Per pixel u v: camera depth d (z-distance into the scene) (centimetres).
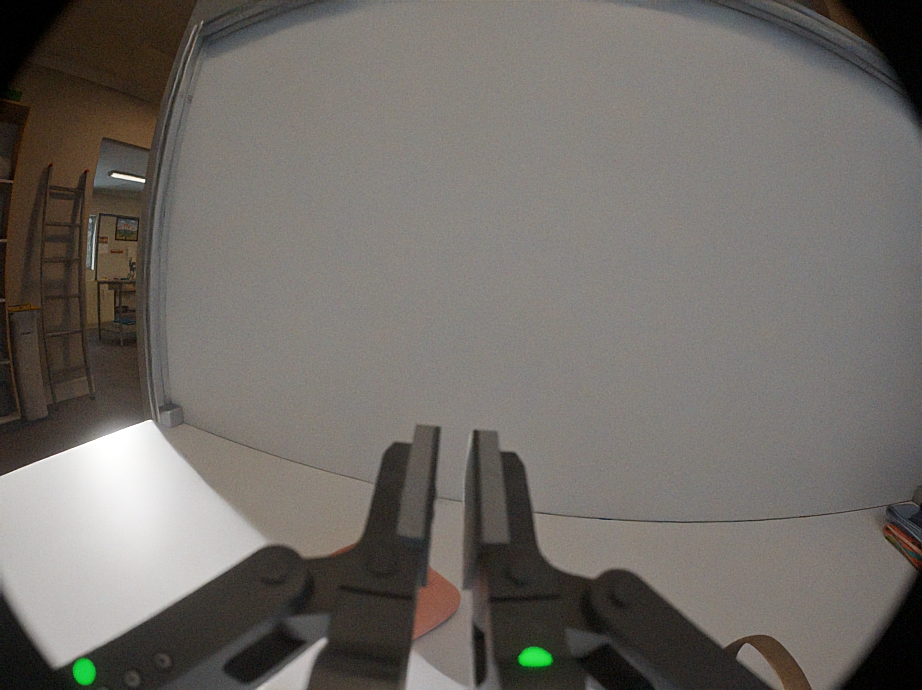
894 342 22.5
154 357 40.3
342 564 5.8
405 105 31.4
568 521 32.8
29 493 17.9
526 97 29.1
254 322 38.3
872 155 20.0
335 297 35.6
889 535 18.0
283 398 38.8
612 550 27.9
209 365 40.9
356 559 5.4
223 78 35.3
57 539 15.4
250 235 36.9
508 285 32.0
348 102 32.5
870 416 24.4
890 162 19.1
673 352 29.7
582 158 29.0
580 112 28.3
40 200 132.8
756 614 16.8
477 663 5.3
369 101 32.1
